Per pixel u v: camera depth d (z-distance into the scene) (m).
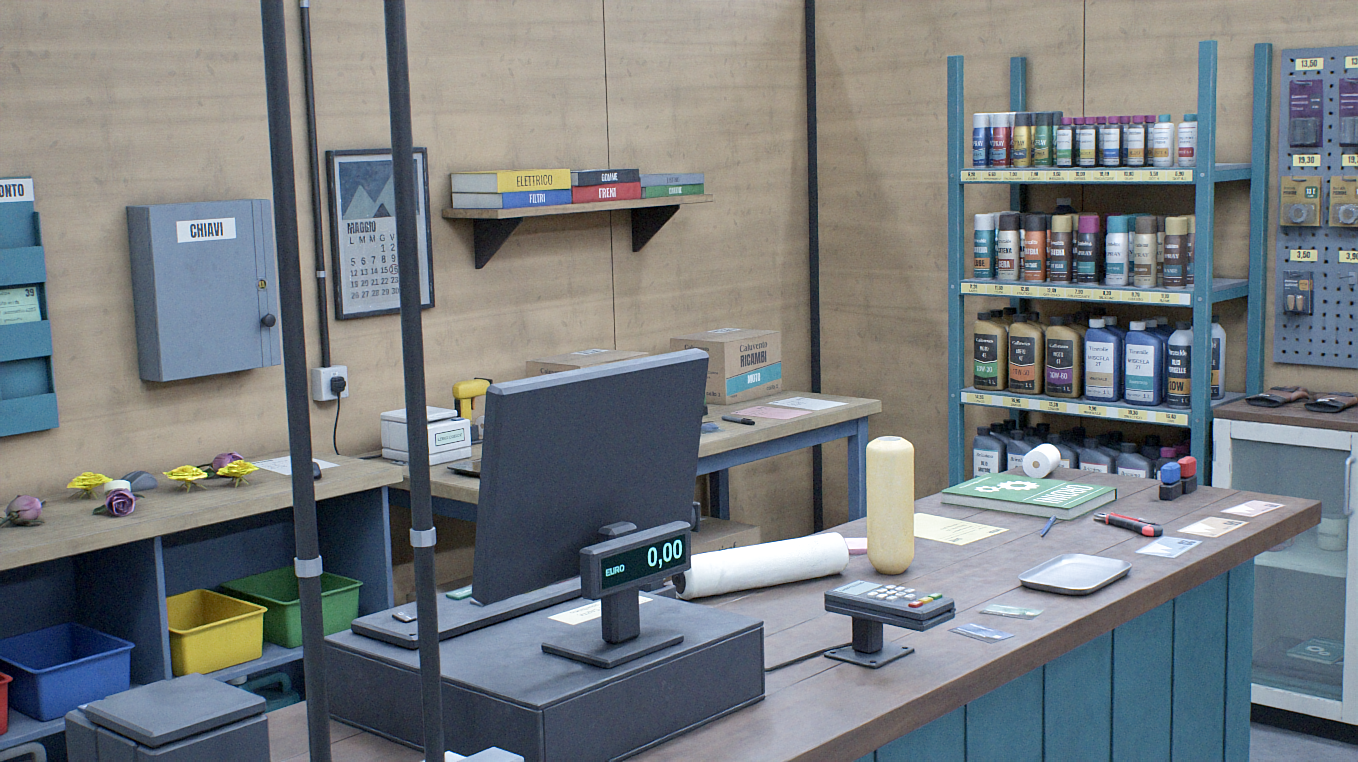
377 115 4.453
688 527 2.072
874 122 5.660
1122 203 5.080
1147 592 2.665
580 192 4.740
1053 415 5.341
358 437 4.493
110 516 3.595
